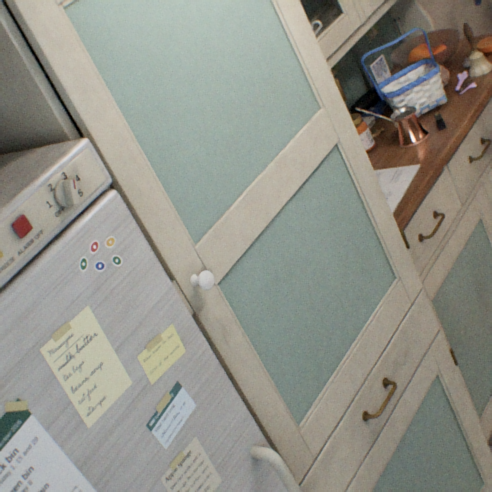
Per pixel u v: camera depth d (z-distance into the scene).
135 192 1.327
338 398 1.717
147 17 1.361
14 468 1.089
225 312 1.474
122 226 1.241
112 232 1.227
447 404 2.071
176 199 1.403
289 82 1.633
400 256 1.903
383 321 1.846
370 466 1.800
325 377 1.698
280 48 1.615
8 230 1.095
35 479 1.113
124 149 1.311
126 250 1.246
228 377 1.407
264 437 1.470
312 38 1.678
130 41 1.334
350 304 1.767
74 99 1.240
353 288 1.777
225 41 1.500
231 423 1.405
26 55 1.203
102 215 1.213
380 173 2.296
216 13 1.484
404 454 1.918
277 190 1.586
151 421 1.272
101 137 1.277
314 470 1.652
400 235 1.905
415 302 1.950
